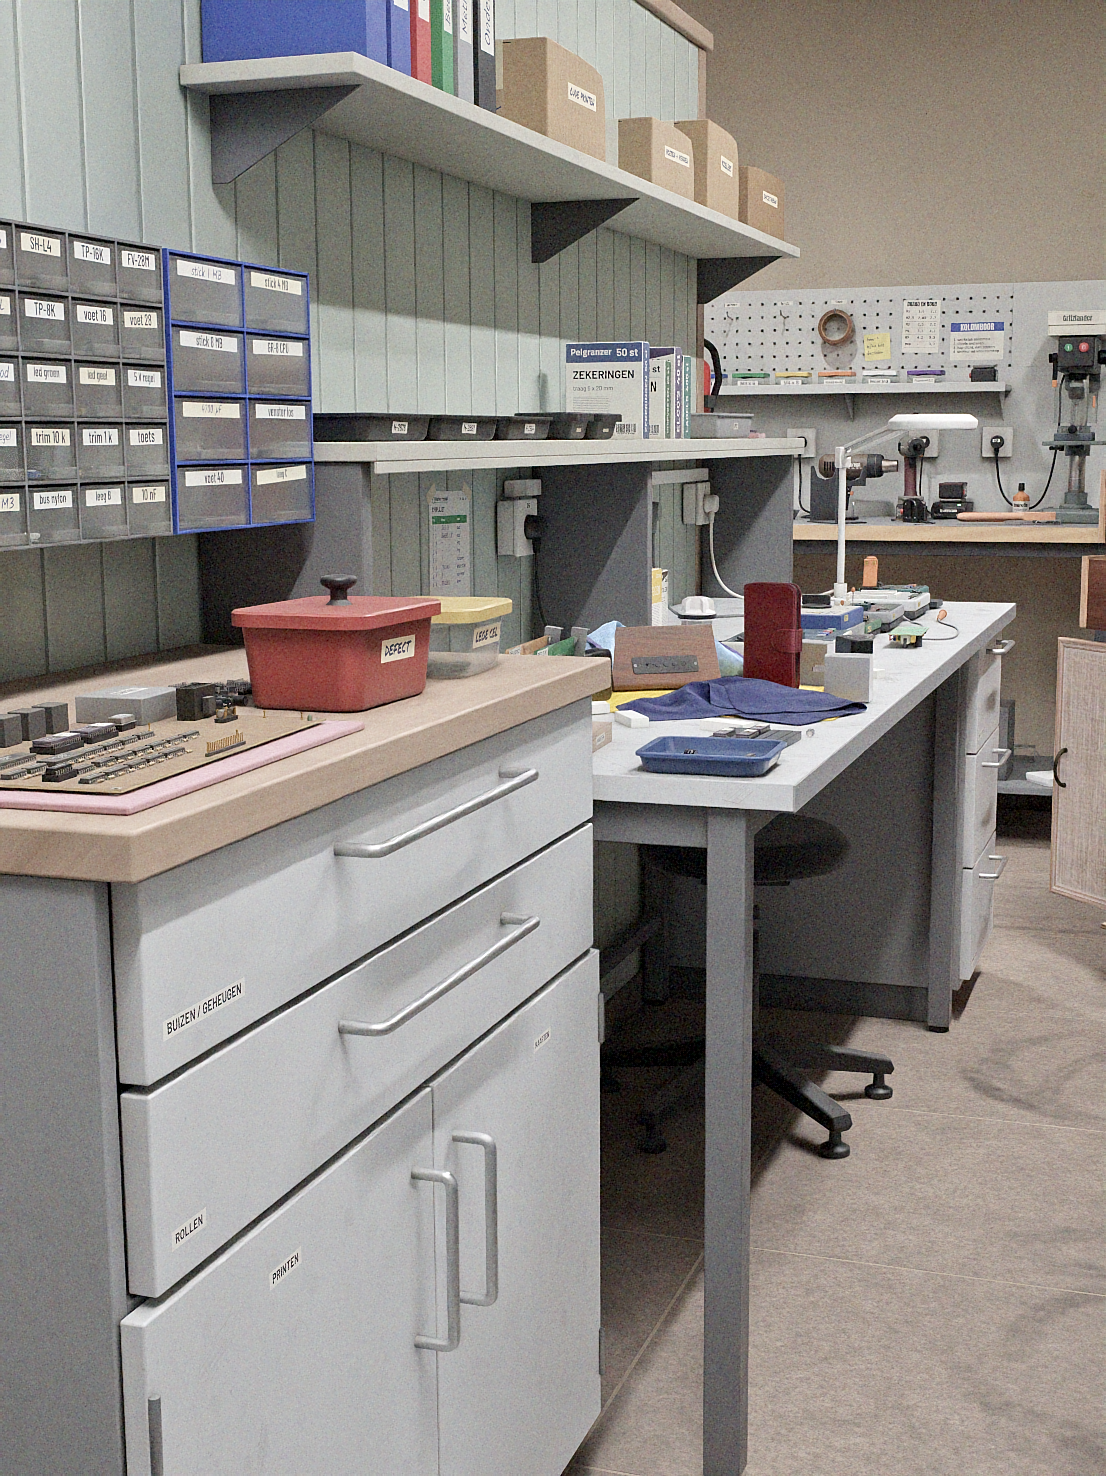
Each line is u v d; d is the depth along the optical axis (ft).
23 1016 3.565
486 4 7.210
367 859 4.465
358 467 6.338
